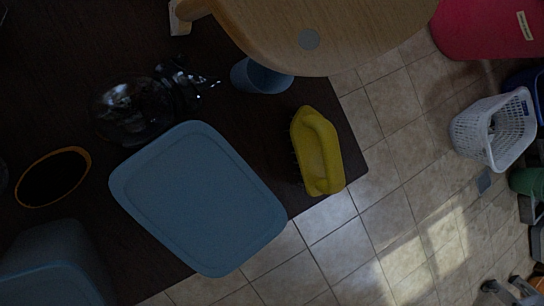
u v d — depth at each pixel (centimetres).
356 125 157.8
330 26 17.4
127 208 35.9
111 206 45.0
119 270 46.0
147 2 44.4
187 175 38.4
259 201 42.2
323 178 53.3
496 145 189.1
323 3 16.9
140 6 44.1
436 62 177.2
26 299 24.8
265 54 16.4
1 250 39.3
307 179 52.3
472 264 211.2
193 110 42.5
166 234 38.0
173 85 40.2
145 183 36.7
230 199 40.7
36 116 40.3
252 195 41.8
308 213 151.5
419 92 173.0
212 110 49.5
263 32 16.0
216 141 39.2
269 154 53.7
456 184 192.6
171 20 44.7
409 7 19.3
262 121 52.7
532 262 255.9
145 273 47.5
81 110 42.5
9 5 37.2
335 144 48.2
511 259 236.2
